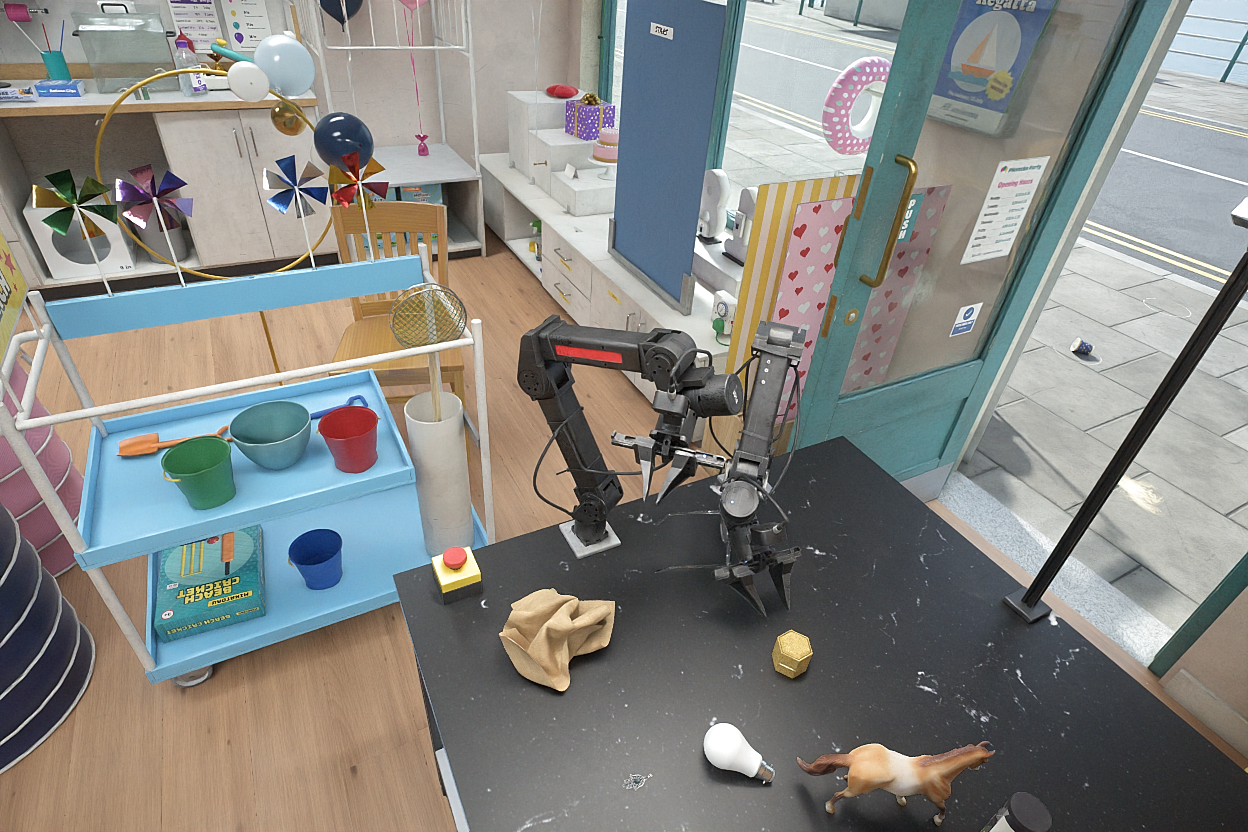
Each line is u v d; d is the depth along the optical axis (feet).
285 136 11.347
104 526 4.962
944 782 2.848
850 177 7.290
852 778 2.874
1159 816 3.162
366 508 7.195
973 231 6.002
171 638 5.752
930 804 3.133
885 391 6.673
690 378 3.273
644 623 3.835
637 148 9.179
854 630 3.897
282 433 5.779
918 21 4.387
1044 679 3.720
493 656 3.598
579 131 12.415
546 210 11.909
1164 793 3.252
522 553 4.193
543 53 14.490
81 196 4.882
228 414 6.121
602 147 11.675
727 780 3.158
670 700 3.464
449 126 14.400
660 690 3.506
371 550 6.734
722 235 10.618
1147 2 5.328
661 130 8.566
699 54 7.550
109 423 5.747
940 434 7.813
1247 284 2.840
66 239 11.819
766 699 3.506
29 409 4.296
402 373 7.682
